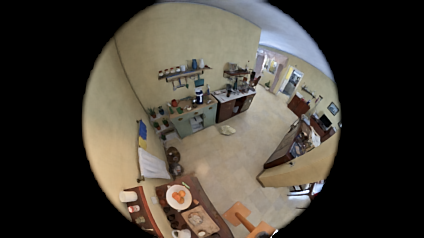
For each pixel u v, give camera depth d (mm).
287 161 910
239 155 1749
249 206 950
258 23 808
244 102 2259
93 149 139
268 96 3762
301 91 2451
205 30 838
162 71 1042
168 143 1862
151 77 1000
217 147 1881
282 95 4204
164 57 901
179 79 1275
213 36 969
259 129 2268
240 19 785
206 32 872
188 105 1544
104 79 286
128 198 171
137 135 795
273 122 2488
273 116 2702
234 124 2367
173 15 462
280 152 1262
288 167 735
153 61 848
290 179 609
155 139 1388
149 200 395
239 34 1066
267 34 1241
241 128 2279
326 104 1314
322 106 1547
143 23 349
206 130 2193
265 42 2249
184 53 1014
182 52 986
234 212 891
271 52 2821
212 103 1609
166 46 791
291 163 702
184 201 526
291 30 459
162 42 715
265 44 2647
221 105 1763
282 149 1298
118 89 533
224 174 1463
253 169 1505
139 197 242
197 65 1285
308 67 1596
